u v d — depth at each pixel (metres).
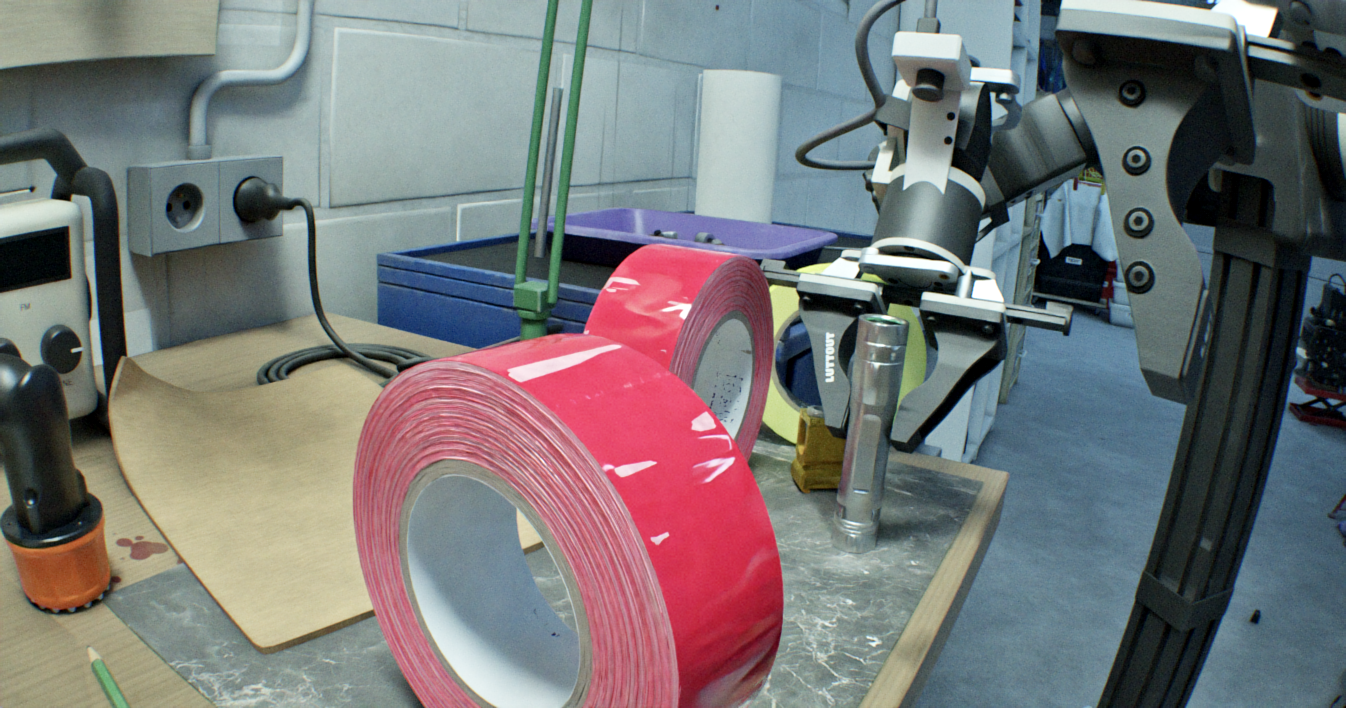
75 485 0.313
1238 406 0.514
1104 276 5.882
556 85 1.151
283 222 0.809
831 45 2.033
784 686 0.324
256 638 0.312
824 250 1.148
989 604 2.059
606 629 0.212
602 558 0.208
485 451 0.230
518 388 0.217
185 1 0.609
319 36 0.794
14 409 0.279
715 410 0.492
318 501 0.439
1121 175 0.157
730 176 1.169
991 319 0.407
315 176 0.832
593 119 1.240
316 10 0.783
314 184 0.833
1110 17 0.157
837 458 0.504
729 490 0.226
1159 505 2.664
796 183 1.978
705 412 0.239
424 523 0.268
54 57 0.508
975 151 0.463
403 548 0.267
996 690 1.698
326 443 0.519
